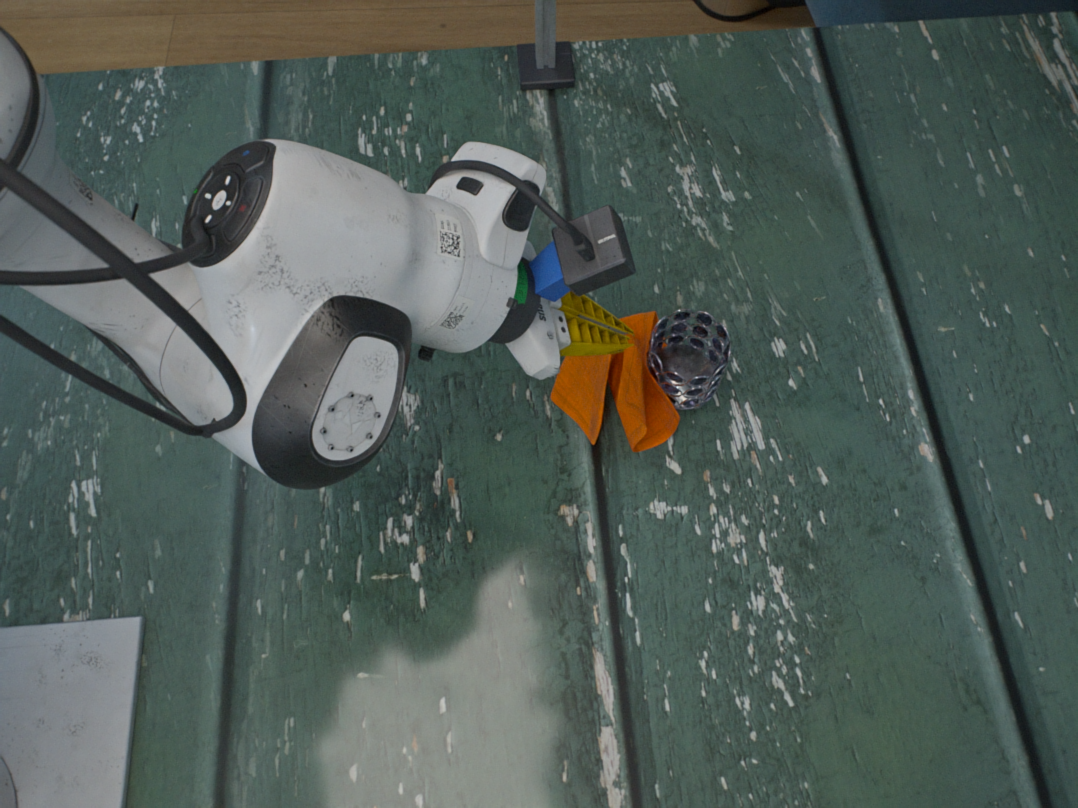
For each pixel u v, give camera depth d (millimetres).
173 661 709
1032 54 997
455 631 720
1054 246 885
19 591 732
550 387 815
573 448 789
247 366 449
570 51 980
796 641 718
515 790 670
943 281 867
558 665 709
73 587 734
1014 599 734
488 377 819
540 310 603
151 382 536
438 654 712
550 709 695
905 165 929
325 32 2047
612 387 795
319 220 436
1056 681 706
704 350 833
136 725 688
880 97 969
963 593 736
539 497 770
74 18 2063
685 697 699
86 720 680
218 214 433
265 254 425
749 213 901
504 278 535
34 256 443
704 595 734
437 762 678
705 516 763
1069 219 900
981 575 742
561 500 769
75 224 254
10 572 739
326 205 438
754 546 752
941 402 811
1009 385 819
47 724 679
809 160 931
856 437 795
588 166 926
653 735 687
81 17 2065
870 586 738
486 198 530
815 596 734
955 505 769
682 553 749
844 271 871
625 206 904
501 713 693
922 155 934
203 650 712
